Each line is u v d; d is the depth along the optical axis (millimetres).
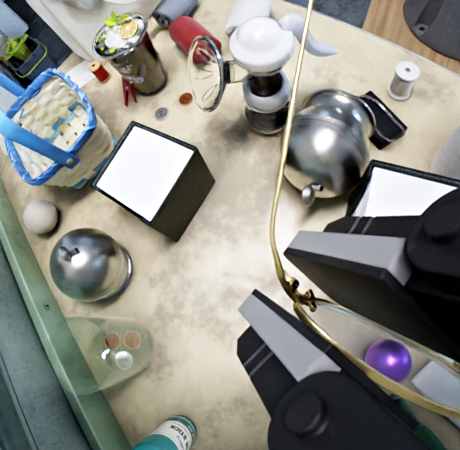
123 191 345
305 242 51
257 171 340
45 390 317
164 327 346
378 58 267
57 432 275
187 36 417
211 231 354
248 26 235
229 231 340
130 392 337
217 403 271
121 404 336
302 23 218
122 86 540
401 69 217
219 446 248
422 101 222
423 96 222
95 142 421
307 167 237
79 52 609
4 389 272
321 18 332
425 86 222
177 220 346
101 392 356
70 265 347
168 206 314
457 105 194
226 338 296
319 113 231
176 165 315
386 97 253
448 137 185
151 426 302
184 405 292
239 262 319
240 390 263
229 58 416
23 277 445
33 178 464
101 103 558
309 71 328
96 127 404
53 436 268
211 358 297
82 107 553
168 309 352
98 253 349
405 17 344
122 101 526
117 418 331
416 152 218
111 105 540
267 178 330
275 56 228
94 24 527
